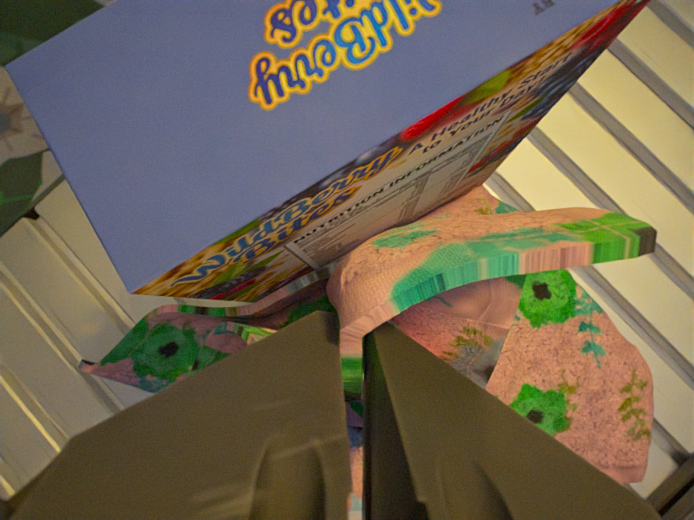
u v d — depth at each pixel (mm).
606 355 262
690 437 282
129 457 50
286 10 103
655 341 299
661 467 281
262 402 64
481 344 171
